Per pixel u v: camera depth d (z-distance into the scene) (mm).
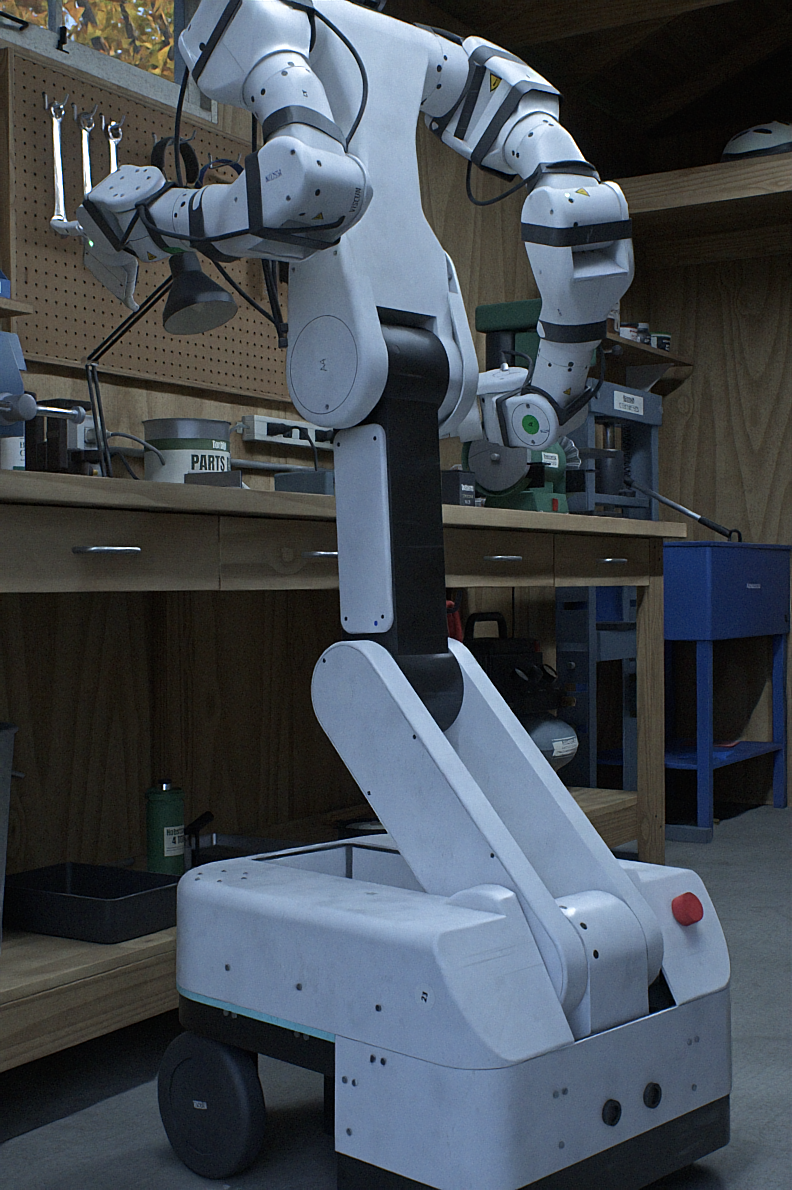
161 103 3143
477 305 4278
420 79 2073
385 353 1919
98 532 2109
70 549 2063
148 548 2196
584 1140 1700
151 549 2202
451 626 2832
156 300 2778
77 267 2902
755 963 3004
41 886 2503
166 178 2995
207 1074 1923
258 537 2417
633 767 4534
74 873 2550
